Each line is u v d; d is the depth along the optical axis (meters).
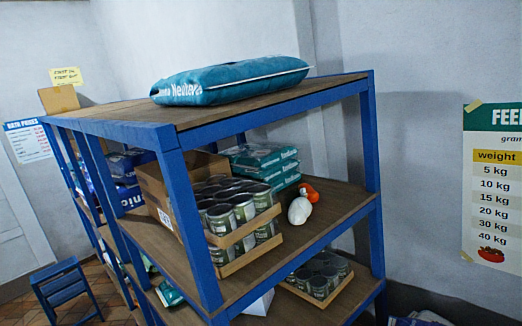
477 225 1.029
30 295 3.277
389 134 1.163
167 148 0.574
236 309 0.745
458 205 1.056
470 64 0.892
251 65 0.811
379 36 1.065
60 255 3.534
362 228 1.431
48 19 3.171
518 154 0.876
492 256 1.026
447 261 1.159
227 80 0.754
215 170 1.096
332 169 1.448
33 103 3.184
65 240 3.547
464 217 1.053
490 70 0.861
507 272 1.007
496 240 0.999
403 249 1.294
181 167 0.596
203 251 0.656
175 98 0.922
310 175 1.395
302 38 1.231
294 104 0.780
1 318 2.992
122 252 1.685
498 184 0.940
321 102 0.849
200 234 0.646
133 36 2.756
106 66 3.582
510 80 0.835
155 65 2.602
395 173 1.200
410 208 1.202
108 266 3.204
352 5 1.102
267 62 0.843
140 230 1.163
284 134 1.468
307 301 1.195
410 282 1.325
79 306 2.955
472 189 1.002
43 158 3.303
